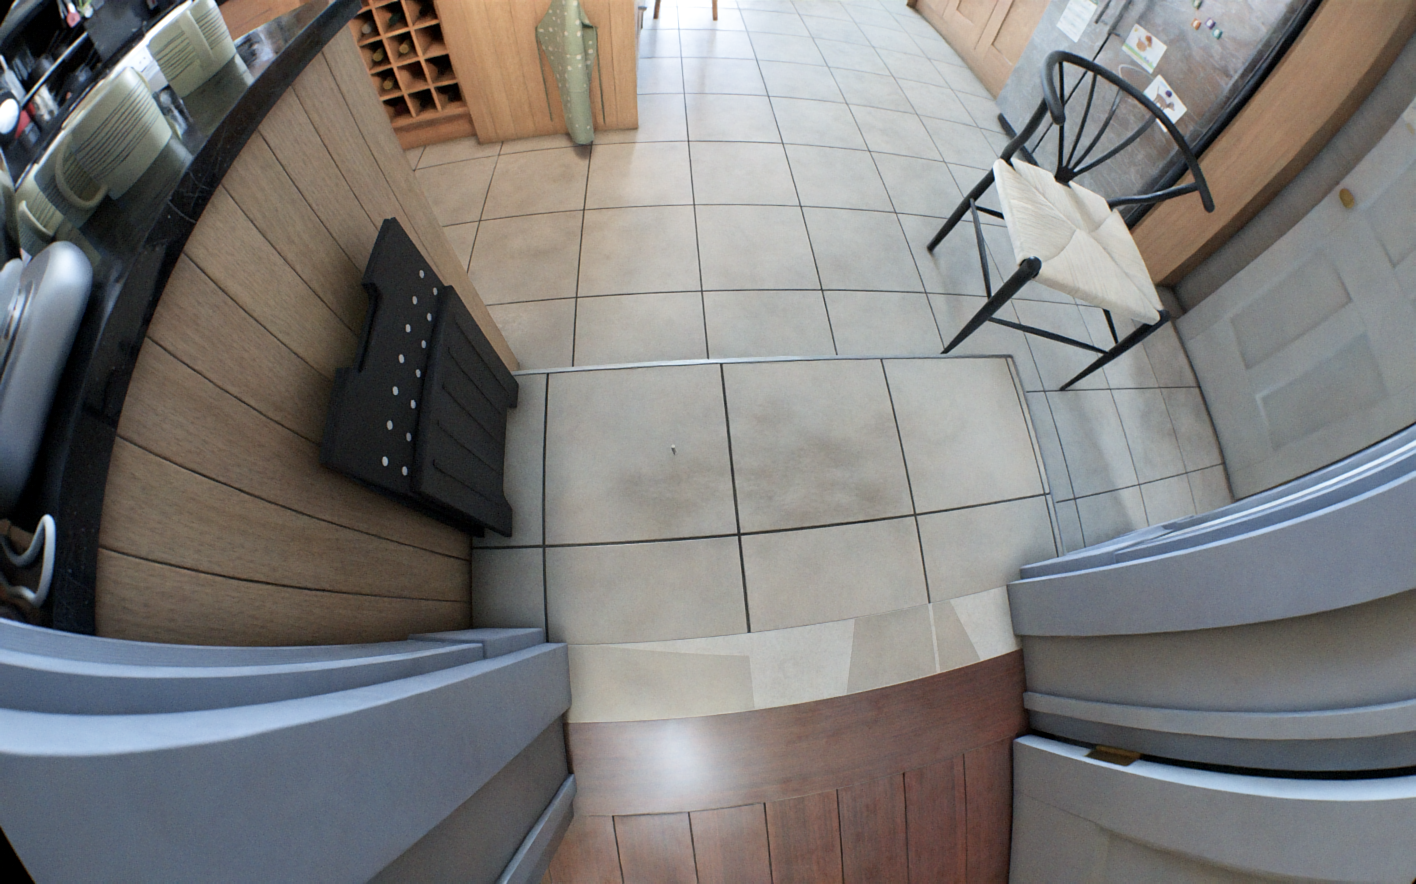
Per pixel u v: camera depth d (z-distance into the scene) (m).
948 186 1.526
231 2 0.525
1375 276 0.477
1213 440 1.275
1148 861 0.310
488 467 0.676
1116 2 0.866
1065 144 1.370
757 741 0.676
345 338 0.425
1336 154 0.531
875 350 1.223
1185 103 0.796
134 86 0.112
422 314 0.506
